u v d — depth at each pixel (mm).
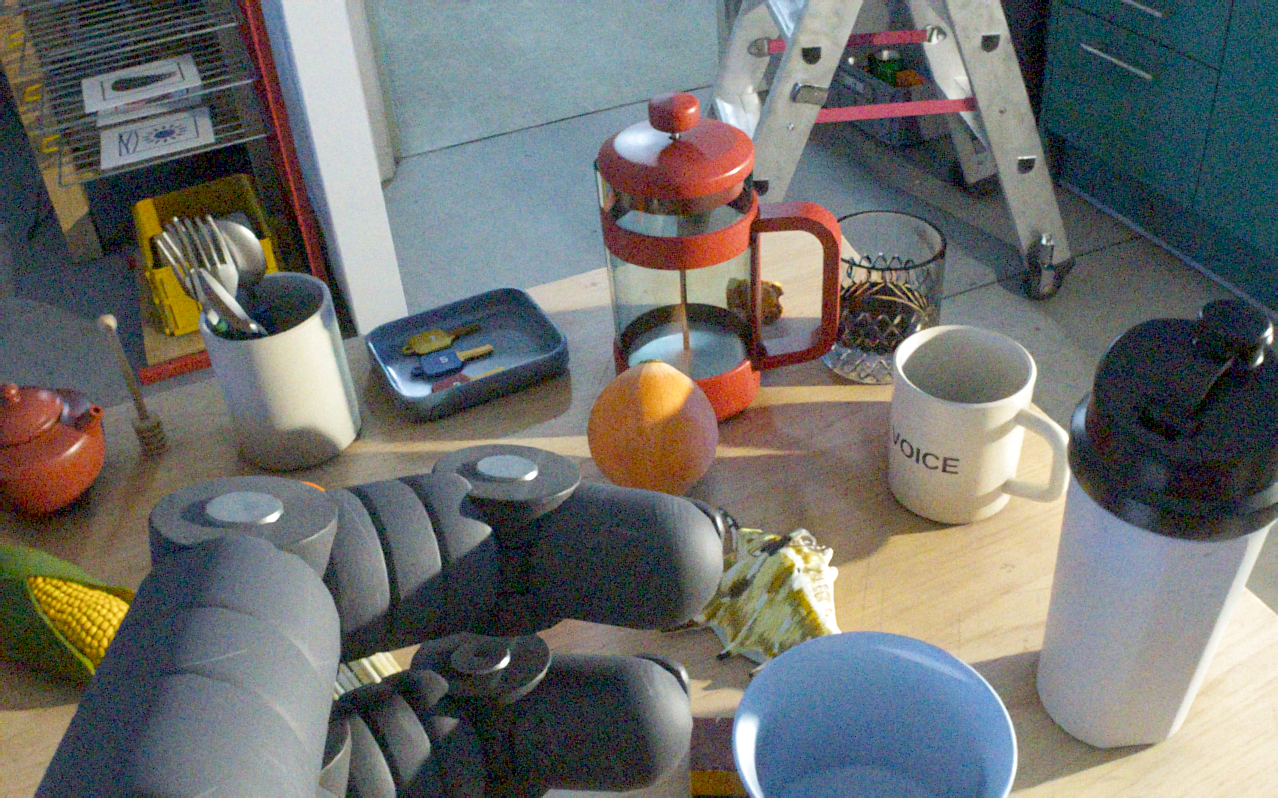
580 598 149
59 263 2602
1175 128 2131
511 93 3204
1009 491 672
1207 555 462
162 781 86
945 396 720
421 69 3410
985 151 2484
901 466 684
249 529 130
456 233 2574
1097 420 468
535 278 2393
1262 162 1959
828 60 1931
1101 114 2311
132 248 2632
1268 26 1856
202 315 734
